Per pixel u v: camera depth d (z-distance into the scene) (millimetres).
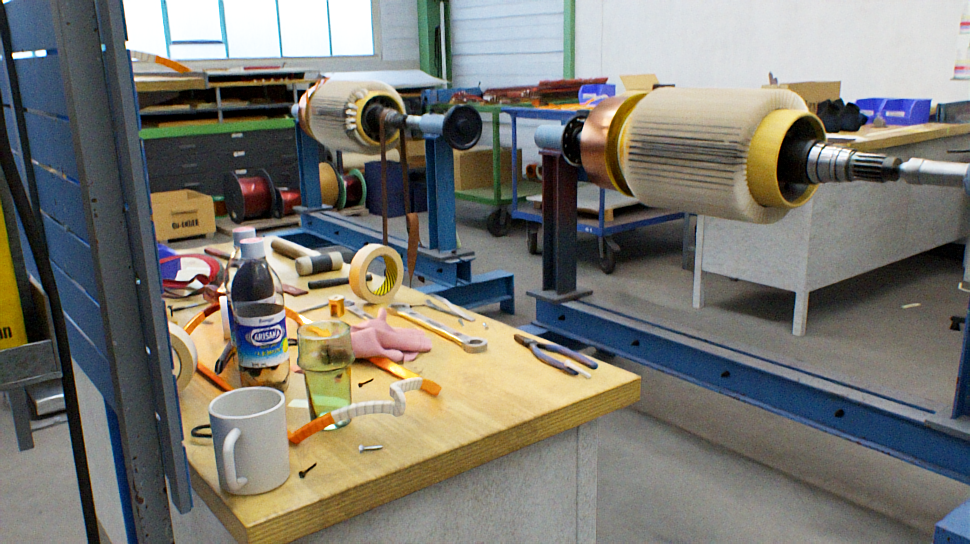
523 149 7712
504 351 1269
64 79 700
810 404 2288
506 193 5785
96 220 721
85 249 986
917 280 4372
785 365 2394
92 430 1742
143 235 720
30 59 1041
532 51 7355
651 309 4001
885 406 2099
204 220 5840
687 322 3797
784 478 2402
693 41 5948
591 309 2952
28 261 1416
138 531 822
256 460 855
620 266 4815
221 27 7084
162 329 748
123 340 758
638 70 6412
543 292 3108
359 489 889
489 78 7921
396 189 6426
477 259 5069
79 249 1017
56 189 1067
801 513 2220
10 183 661
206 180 6467
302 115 4510
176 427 776
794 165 2169
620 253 5124
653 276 4584
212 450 971
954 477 1972
